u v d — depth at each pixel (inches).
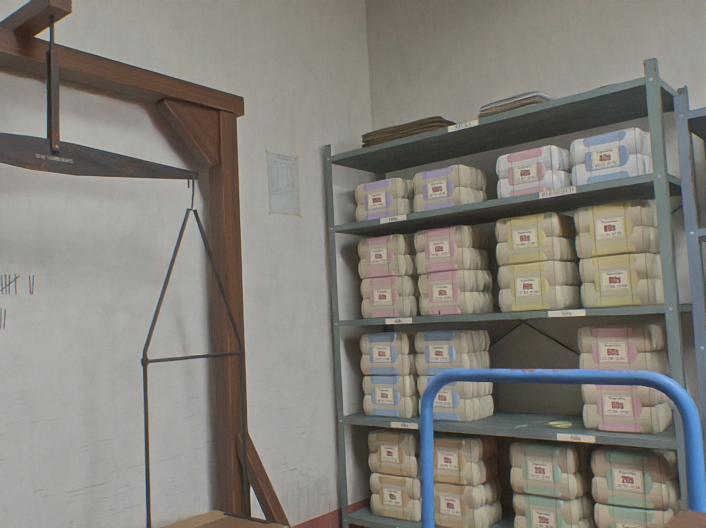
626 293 102.71
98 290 99.18
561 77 126.14
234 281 109.69
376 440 131.96
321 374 134.17
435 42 144.09
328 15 145.94
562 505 108.26
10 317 89.23
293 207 132.18
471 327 136.48
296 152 134.35
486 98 135.95
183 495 107.20
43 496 90.44
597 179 105.81
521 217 113.87
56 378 93.22
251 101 126.19
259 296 123.37
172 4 114.16
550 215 110.57
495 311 133.22
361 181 149.63
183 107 105.92
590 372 44.34
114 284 101.25
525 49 130.91
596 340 105.31
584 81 123.35
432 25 144.70
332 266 135.78
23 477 88.68
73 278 96.40
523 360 129.17
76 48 99.93
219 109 110.45
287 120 133.19
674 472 101.41
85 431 95.74
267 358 123.51
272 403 123.47
